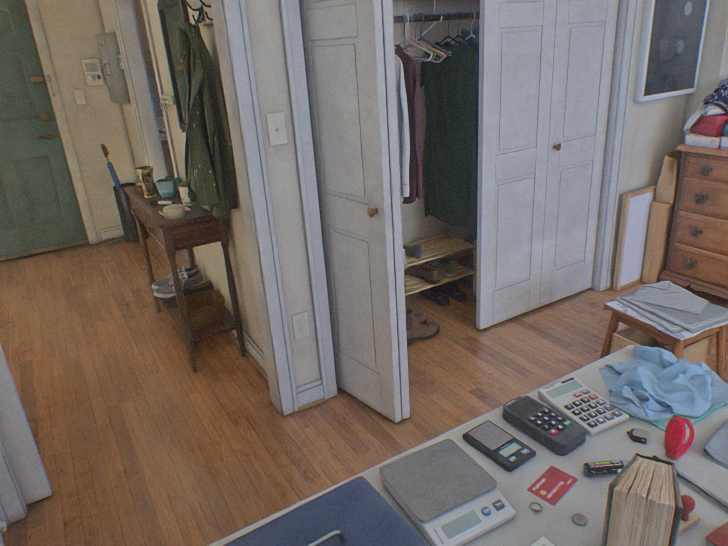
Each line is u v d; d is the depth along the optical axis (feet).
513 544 2.966
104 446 7.734
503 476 3.423
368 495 2.904
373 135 6.335
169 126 10.953
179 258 14.550
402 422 7.804
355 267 7.364
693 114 10.032
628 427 3.764
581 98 9.585
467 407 8.023
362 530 2.699
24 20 13.904
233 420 8.090
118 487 6.980
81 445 7.785
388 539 2.641
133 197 9.937
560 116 9.450
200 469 7.186
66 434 8.036
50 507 6.740
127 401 8.706
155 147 13.944
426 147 10.599
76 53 14.663
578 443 3.586
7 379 6.234
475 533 2.993
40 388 9.212
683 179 10.284
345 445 7.436
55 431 8.117
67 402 8.785
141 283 13.167
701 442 3.587
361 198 6.857
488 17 8.108
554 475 3.399
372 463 7.088
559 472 3.419
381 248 6.827
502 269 9.832
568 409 3.894
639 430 3.646
